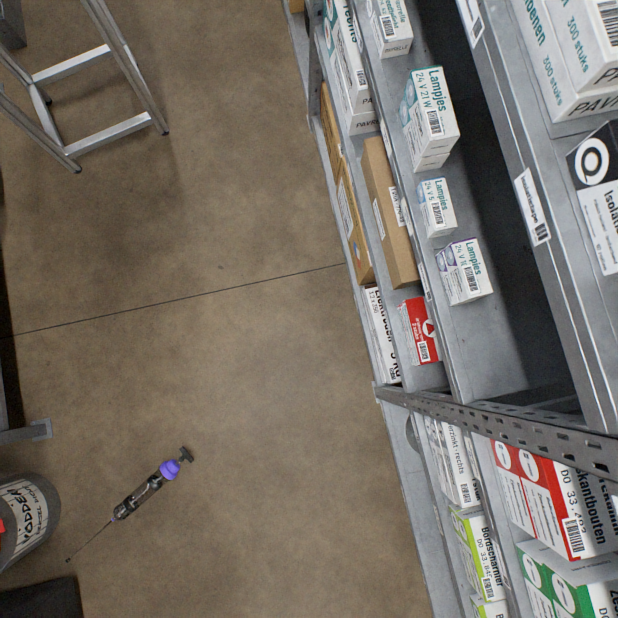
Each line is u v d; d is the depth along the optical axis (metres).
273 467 1.659
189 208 1.804
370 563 1.611
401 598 1.595
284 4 1.839
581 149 0.388
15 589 1.595
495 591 0.979
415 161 0.789
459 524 1.038
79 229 1.790
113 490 1.645
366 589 1.599
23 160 1.832
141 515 1.633
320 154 1.756
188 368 1.711
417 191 0.796
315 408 1.691
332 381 1.706
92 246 1.780
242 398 1.695
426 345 1.061
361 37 0.866
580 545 0.570
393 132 0.824
